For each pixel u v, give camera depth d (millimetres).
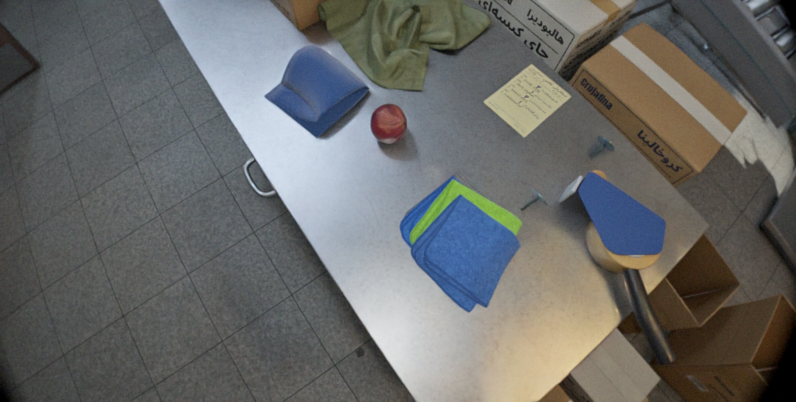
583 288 588
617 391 951
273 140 697
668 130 719
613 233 568
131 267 1440
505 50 783
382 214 639
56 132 1698
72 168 1618
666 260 603
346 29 804
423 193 654
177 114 1729
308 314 1376
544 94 737
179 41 1915
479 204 610
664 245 614
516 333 562
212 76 758
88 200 1555
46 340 1314
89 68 1856
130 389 1258
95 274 1426
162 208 1541
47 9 2070
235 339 1339
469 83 748
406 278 596
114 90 1793
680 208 641
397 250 614
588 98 825
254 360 1311
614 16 800
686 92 758
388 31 783
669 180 757
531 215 637
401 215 638
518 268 602
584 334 559
